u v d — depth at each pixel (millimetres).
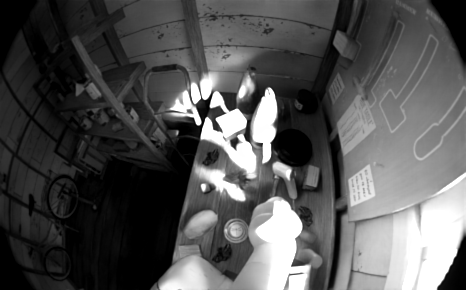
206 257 507
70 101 705
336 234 539
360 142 382
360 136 382
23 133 516
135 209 1425
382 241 254
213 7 546
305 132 757
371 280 213
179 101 1217
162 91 1124
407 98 173
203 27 654
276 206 315
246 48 746
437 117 86
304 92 735
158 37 704
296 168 668
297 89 930
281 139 684
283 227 273
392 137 237
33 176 727
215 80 984
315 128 767
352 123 431
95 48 693
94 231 1247
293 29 590
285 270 197
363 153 362
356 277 290
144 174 1625
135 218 1376
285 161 678
